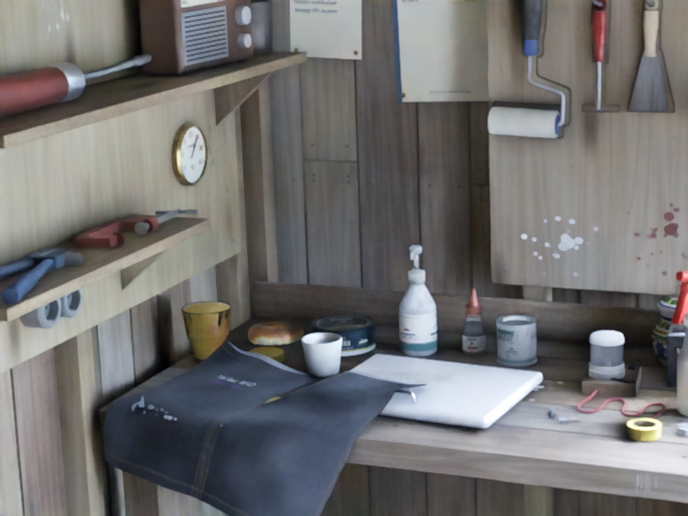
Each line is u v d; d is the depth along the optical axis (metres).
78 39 2.570
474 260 3.076
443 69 3.005
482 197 3.039
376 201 3.125
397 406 2.568
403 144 3.075
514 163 2.932
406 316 2.892
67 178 2.564
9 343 2.443
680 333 2.660
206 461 2.577
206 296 3.170
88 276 2.358
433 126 3.042
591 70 2.836
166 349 3.029
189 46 2.671
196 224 2.664
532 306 2.975
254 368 2.838
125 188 2.733
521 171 2.931
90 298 2.650
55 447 2.692
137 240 2.561
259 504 2.558
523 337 2.812
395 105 3.063
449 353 2.917
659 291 2.881
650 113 2.813
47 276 2.347
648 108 2.791
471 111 3.007
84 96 2.467
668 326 2.766
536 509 3.094
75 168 2.584
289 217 3.209
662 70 2.787
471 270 3.088
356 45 3.063
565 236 2.925
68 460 2.711
